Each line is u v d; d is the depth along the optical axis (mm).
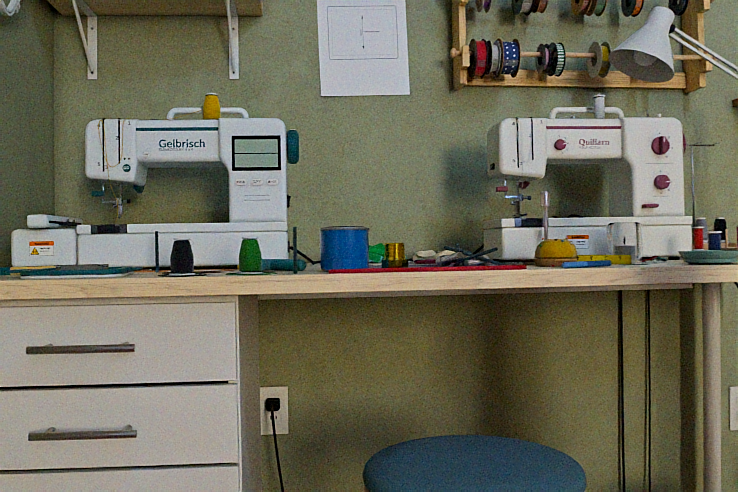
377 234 1664
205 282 1005
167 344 1024
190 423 1027
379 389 1662
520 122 1362
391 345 1665
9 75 1339
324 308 1650
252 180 1322
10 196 1340
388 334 1665
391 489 934
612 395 1719
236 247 1299
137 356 1020
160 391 1023
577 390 1710
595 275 1062
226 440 1032
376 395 1661
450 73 1684
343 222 1656
